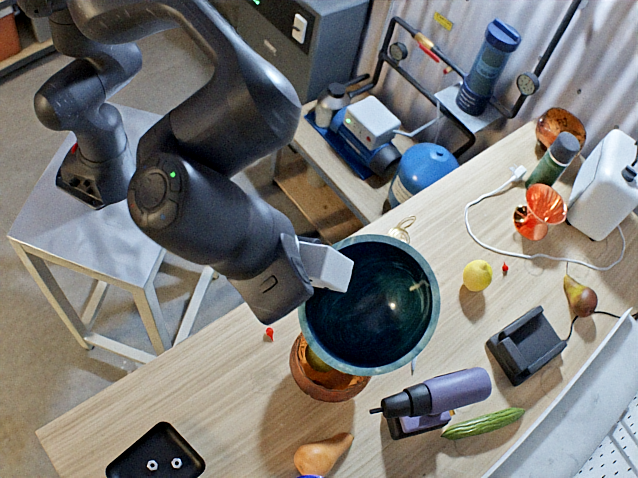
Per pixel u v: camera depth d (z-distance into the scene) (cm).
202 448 88.4
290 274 53.4
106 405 89.1
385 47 181.7
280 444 91.1
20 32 245.1
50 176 121.6
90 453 83.9
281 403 95.1
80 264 111.3
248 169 232.7
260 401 94.7
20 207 205.2
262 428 92.1
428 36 173.4
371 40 197.5
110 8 52.1
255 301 54.4
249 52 50.2
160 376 94.0
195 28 50.9
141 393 91.6
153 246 116.6
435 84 183.0
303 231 220.7
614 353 68.7
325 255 58.2
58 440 83.7
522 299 114.3
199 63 263.3
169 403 91.6
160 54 263.4
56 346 178.7
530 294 115.3
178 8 51.3
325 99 186.3
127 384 92.0
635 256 126.6
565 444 60.7
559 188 133.8
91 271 112.1
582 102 135.6
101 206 118.6
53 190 119.7
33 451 156.8
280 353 100.2
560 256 122.2
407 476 91.0
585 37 124.7
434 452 94.0
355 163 189.9
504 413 96.2
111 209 119.6
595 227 120.5
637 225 132.6
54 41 80.8
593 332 112.5
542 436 61.0
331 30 182.4
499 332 106.1
